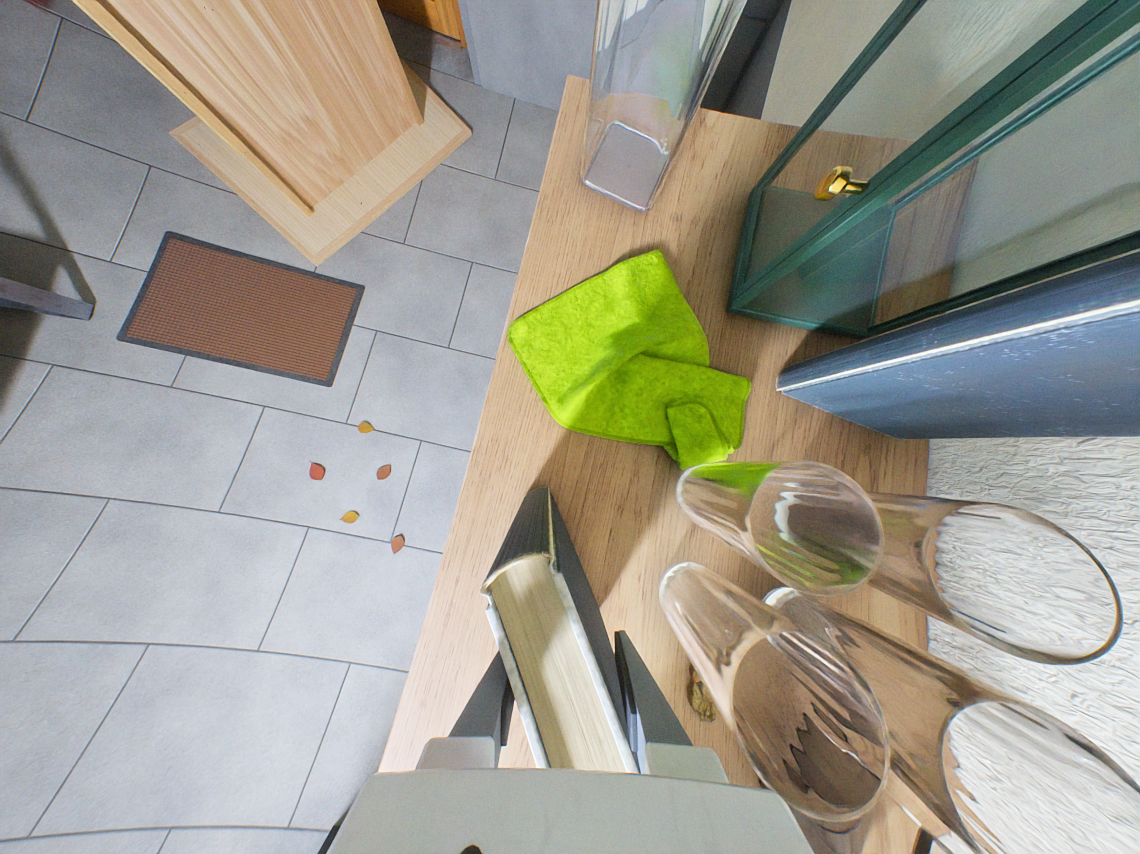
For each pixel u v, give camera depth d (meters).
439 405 1.205
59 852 1.019
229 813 1.031
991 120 0.160
